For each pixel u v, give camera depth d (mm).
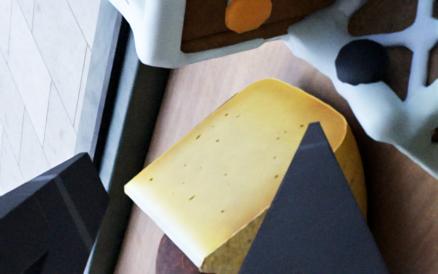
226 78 591
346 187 117
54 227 155
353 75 218
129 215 832
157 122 716
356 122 468
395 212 454
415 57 217
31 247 150
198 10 218
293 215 114
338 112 481
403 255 456
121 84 696
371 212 473
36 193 152
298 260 103
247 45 231
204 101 629
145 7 218
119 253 877
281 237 110
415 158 221
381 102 212
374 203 469
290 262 103
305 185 121
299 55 240
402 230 452
